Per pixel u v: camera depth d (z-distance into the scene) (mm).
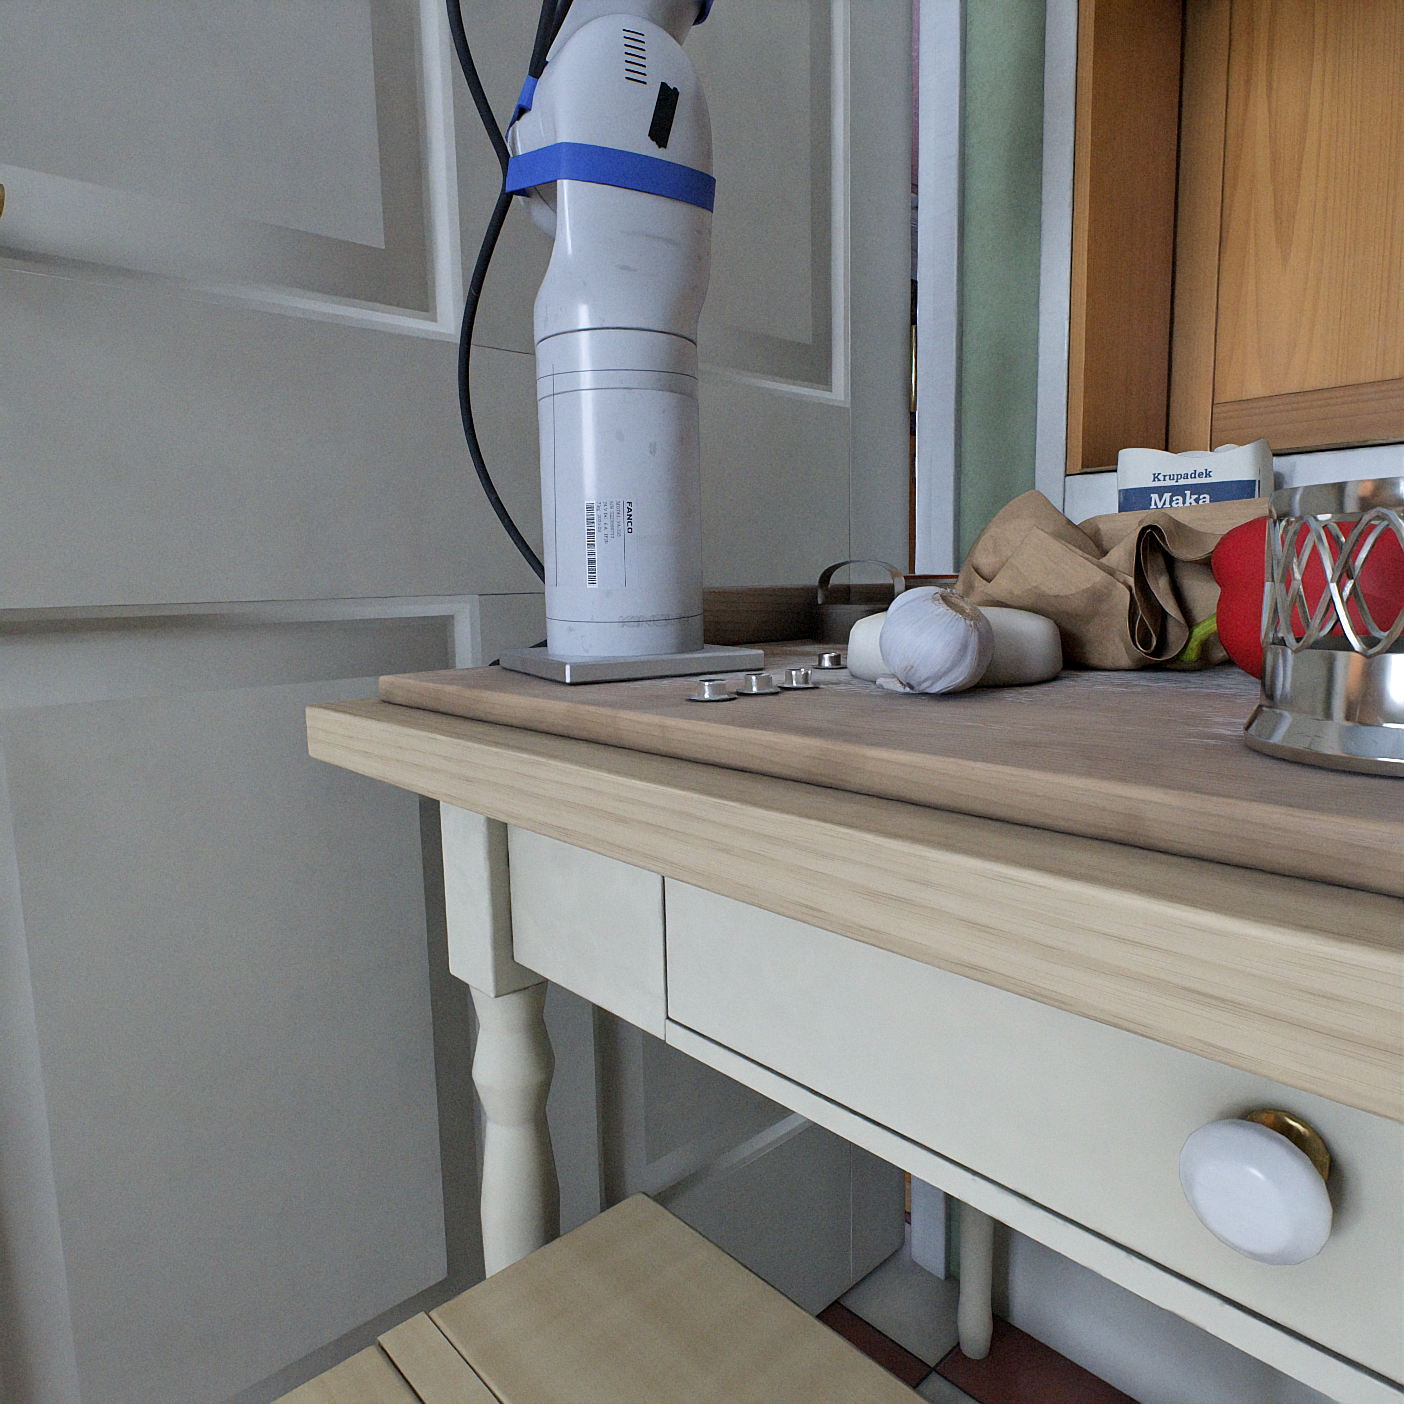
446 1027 724
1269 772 250
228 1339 629
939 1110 337
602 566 511
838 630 735
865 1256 1116
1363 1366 248
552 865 510
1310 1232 224
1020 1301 1043
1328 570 248
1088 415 903
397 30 640
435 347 667
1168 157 975
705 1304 500
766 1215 988
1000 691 428
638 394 502
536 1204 583
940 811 280
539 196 530
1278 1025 186
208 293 570
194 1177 606
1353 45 886
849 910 264
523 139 514
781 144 884
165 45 546
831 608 736
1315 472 760
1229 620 401
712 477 854
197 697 585
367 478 642
